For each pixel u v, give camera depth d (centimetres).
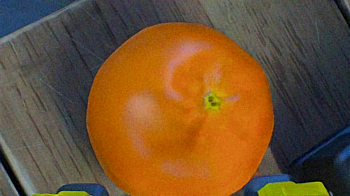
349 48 32.3
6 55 26.7
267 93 24.9
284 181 18.8
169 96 23.0
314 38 31.7
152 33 24.8
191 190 23.6
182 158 22.9
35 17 118.6
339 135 30.0
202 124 23.2
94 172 27.1
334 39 32.1
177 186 23.5
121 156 23.5
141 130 22.9
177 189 23.6
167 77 23.2
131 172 23.5
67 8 28.0
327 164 26.8
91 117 24.4
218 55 24.1
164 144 22.8
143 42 24.4
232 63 24.1
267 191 18.5
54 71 27.2
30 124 26.6
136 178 23.6
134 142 23.1
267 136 24.8
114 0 28.6
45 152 26.6
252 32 30.6
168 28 24.9
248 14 30.7
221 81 23.7
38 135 26.6
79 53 27.7
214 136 23.2
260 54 30.6
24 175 26.2
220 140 23.3
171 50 23.7
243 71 24.2
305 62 31.3
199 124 23.1
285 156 30.2
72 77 27.4
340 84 31.8
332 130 31.2
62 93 27.2
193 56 23.7
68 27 27.7
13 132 26.3
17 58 26.8
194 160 23.0
